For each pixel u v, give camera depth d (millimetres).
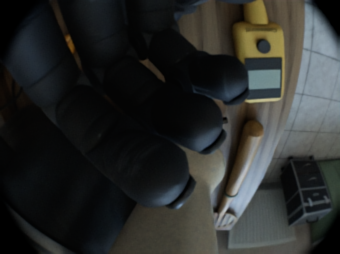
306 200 871
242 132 162
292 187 1076
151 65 149
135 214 85
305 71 815
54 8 113
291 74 125
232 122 171
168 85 55
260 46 99
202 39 126
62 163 98
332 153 1148
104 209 110
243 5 92
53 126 116
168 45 55
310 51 721
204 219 82
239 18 108
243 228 1164
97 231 96
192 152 111
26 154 89
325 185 923
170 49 55
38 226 61
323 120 981
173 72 57
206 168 110
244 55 109
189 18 116
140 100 51
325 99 874
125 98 52
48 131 111
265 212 1236
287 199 1104
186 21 118
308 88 877
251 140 153
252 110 158
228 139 186
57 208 78
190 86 55
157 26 53
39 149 96
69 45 130
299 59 113
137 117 51
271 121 160
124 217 131
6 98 201
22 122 124
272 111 153
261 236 1059
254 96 126
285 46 111
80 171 106
